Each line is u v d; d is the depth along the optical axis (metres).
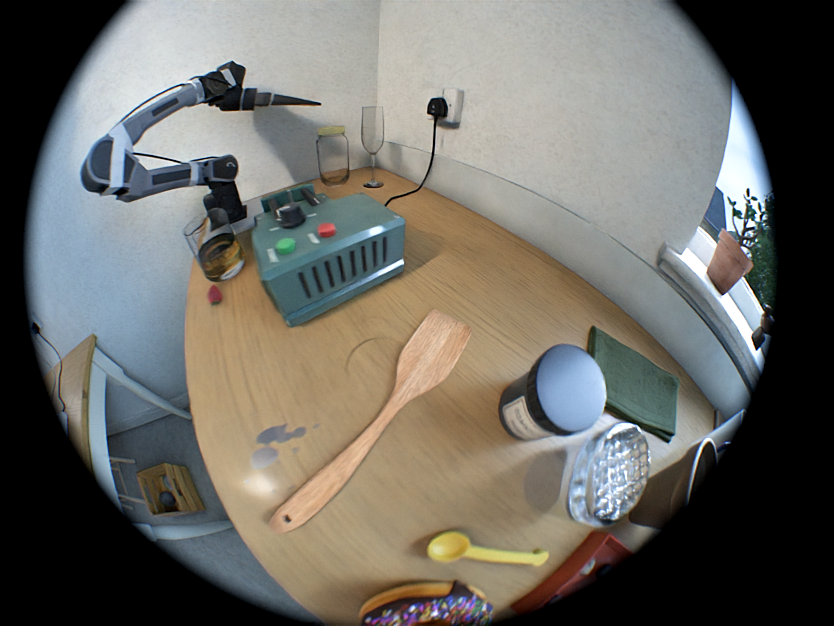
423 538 0.066
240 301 0.246
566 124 0.248
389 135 0.634
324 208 0.254
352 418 0.157
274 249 0.189
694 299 0.112
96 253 0.168
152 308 0.393
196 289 0.249
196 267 0.288
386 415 0.156
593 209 0.273
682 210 0.122
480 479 0.109
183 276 0.462
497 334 0.231
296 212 0.213
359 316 0.247
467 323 0.244
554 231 0.330
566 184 0.300
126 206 0.233
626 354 0.171
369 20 0.382
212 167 0.280
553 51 0.184
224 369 0.168
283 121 0.466
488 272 0.315
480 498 0.094
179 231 0.402
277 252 0.185
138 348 0.357
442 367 0.195
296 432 0.137
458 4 0.231
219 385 0.152
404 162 0.590
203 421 0.114
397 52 0.433
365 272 0.244
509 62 0.259
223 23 0.165
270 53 0.313
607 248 0.251
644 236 0.200
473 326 0.241
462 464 0.123
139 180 0.129
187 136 0.300
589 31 0.107
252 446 0.115
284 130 0.484
